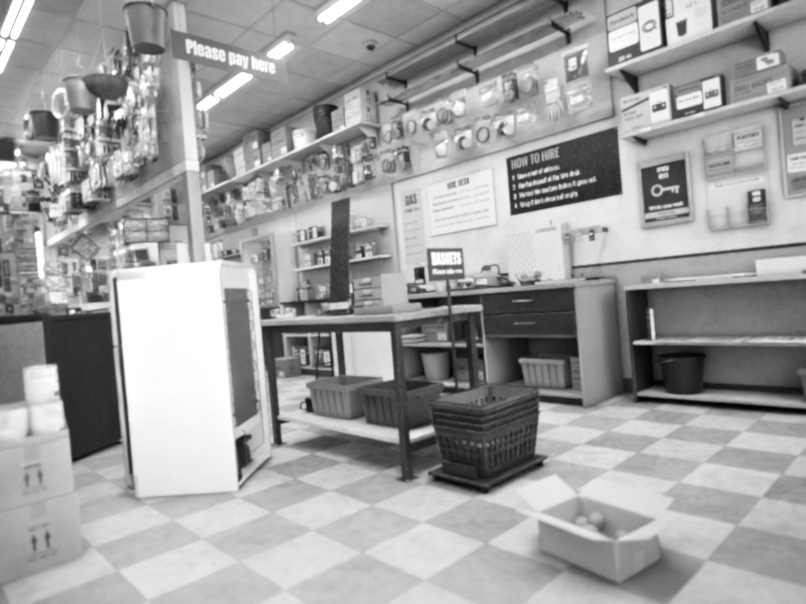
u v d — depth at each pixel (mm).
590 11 4120
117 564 1954
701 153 3656
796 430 2856
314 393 3348
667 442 2834
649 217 3914
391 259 5880
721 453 2597
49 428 2031
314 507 2341
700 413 3353
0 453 1908
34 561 1945
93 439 3575
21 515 1926
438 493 2384
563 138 4368
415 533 2006
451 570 1719
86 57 5079
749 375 3537
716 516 1941
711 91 3405
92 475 3103
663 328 3906
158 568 1897
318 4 4507
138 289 2638
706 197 3651
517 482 2438
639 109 3736
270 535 2093
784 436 2774
